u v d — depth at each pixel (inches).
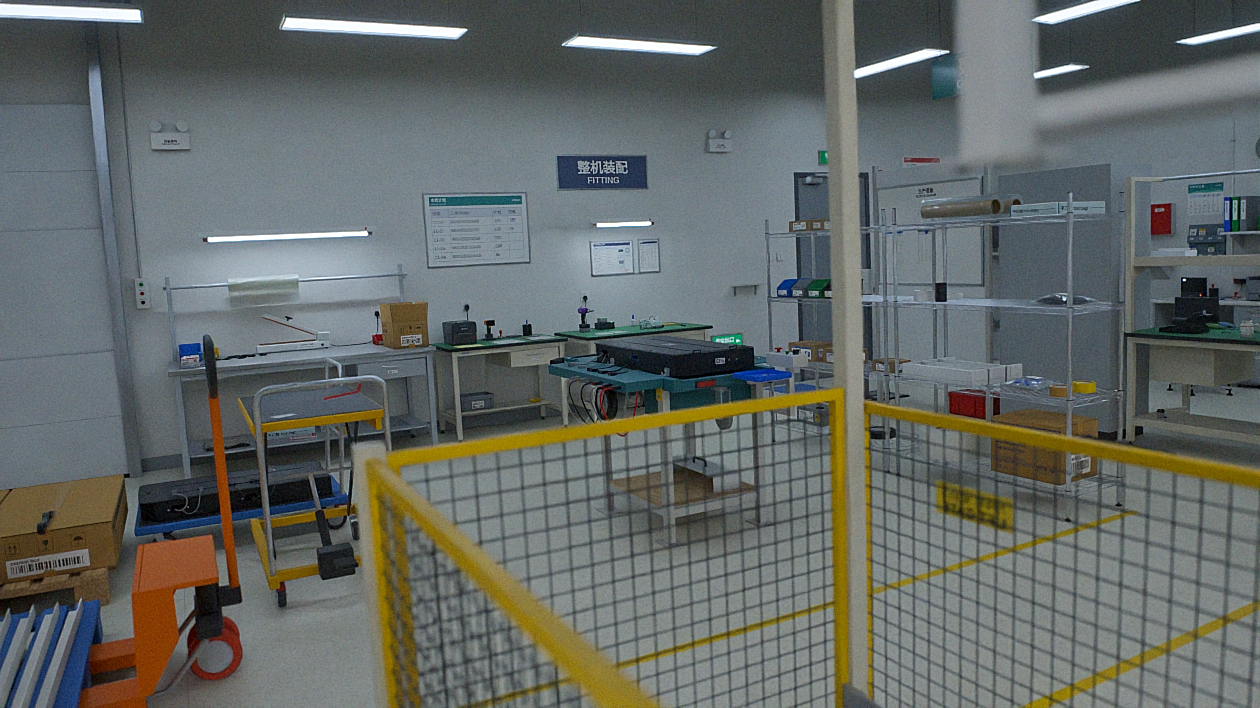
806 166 353.81
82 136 235.59
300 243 267.18
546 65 299.65
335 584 154.56
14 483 230.98
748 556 159.05
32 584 145.01
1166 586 134.10
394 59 276.01
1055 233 236.96
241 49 255.24
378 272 278.77
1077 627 122.18
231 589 121.38
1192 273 330.24
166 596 108.54
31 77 231.24
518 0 293.31
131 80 242.58
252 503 180.01
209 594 119.65
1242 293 314.41
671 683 113.24
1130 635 118.53
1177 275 335.56
